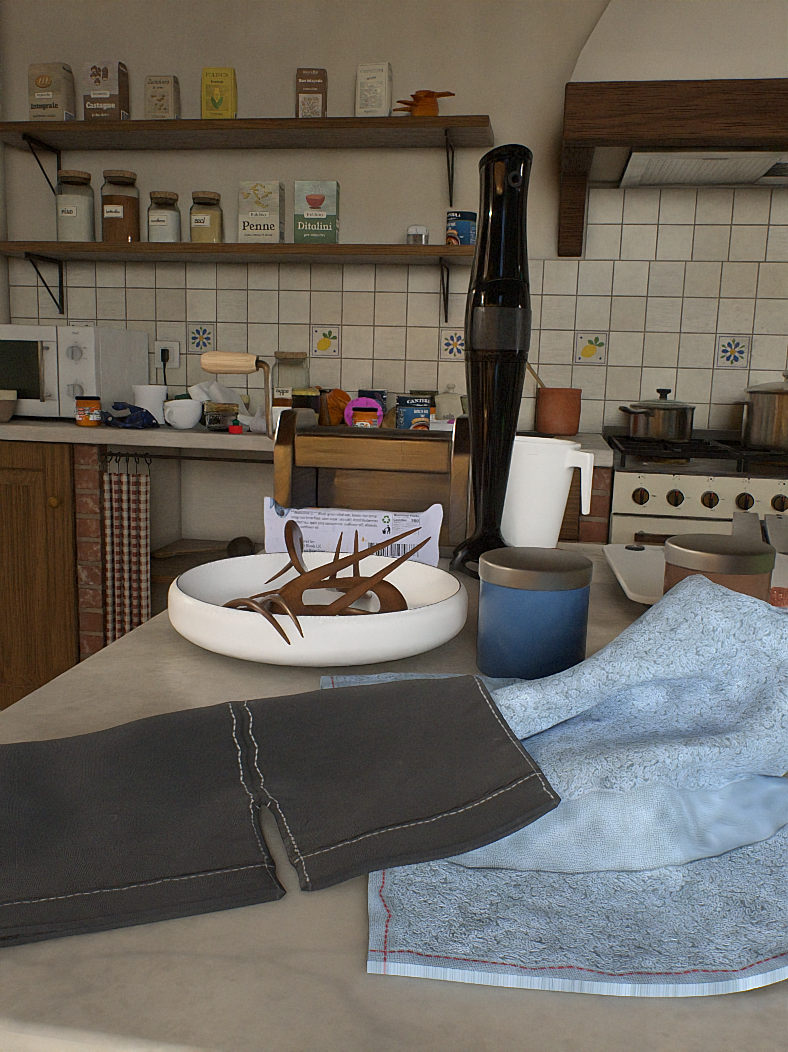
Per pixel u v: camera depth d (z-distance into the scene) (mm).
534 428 2855
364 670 560
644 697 409
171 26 2843
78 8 2880
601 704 417
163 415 2685
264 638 541
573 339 2794
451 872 329
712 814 357
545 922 302
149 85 2741
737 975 276
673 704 400
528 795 348
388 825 348
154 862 330
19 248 2773
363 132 2617
